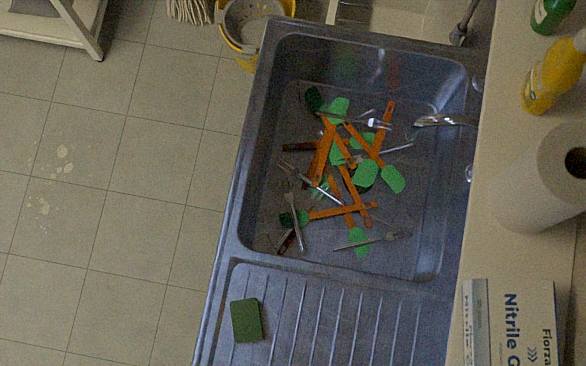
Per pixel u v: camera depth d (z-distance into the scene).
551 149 0.859
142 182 2.573
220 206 2.550
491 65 1.128
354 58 1.799
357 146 1.945
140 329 2.458
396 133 1.959
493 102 1.114
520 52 1.132
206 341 1.566
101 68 2.674
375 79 1.898
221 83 2.653
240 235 1.663
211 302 1.584
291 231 1.898
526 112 1.110
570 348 1.011
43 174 2.585
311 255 1.888
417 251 1.885
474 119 1.296
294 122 1.970
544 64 1.008
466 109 1.676
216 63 2.671
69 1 2.262
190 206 2.551
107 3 2.732
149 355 2.438
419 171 1.934
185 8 2.596
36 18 2.540
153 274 2.499
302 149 1.953
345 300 1.588
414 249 1.887
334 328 1.574
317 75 1.946
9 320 2.471
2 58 2.688
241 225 1.666
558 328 1.036
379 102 1.980
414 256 1.883
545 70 0.998
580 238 1.052
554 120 1.106
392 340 1.567
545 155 0.857
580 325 0.990
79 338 2.454
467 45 2.331
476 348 0.968
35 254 2.521
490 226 1.071
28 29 2.531
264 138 1.790
